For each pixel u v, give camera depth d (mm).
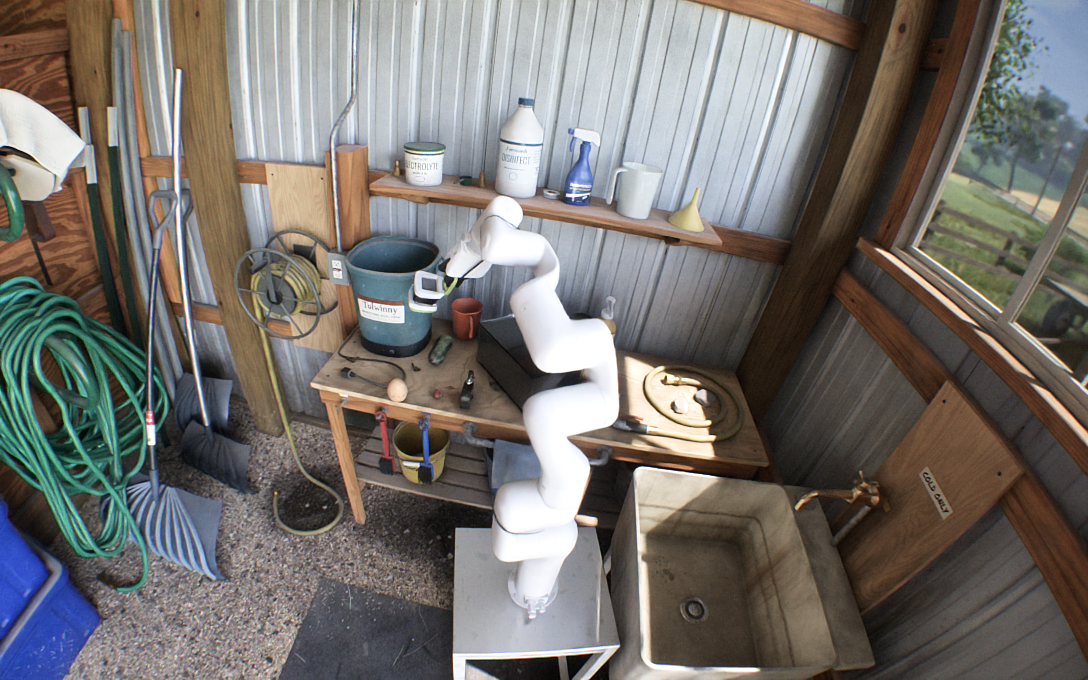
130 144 1369
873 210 1185
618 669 915
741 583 1225
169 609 1285
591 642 901
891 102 976
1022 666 430
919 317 966
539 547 807
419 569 1683
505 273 1647
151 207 1268
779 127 1230
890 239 1047
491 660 1410
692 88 1210
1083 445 412
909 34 863
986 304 729
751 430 1391
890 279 1084
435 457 1623
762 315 1548
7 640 706
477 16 1167
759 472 1593
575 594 1001
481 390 1400
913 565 741
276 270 1437
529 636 900
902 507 827
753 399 1607
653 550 1313
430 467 1426
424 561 1718
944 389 777
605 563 1432
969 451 675
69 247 1371
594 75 1230
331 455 2098
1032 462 556
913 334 945
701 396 1472
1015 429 612
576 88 1262
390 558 1702
